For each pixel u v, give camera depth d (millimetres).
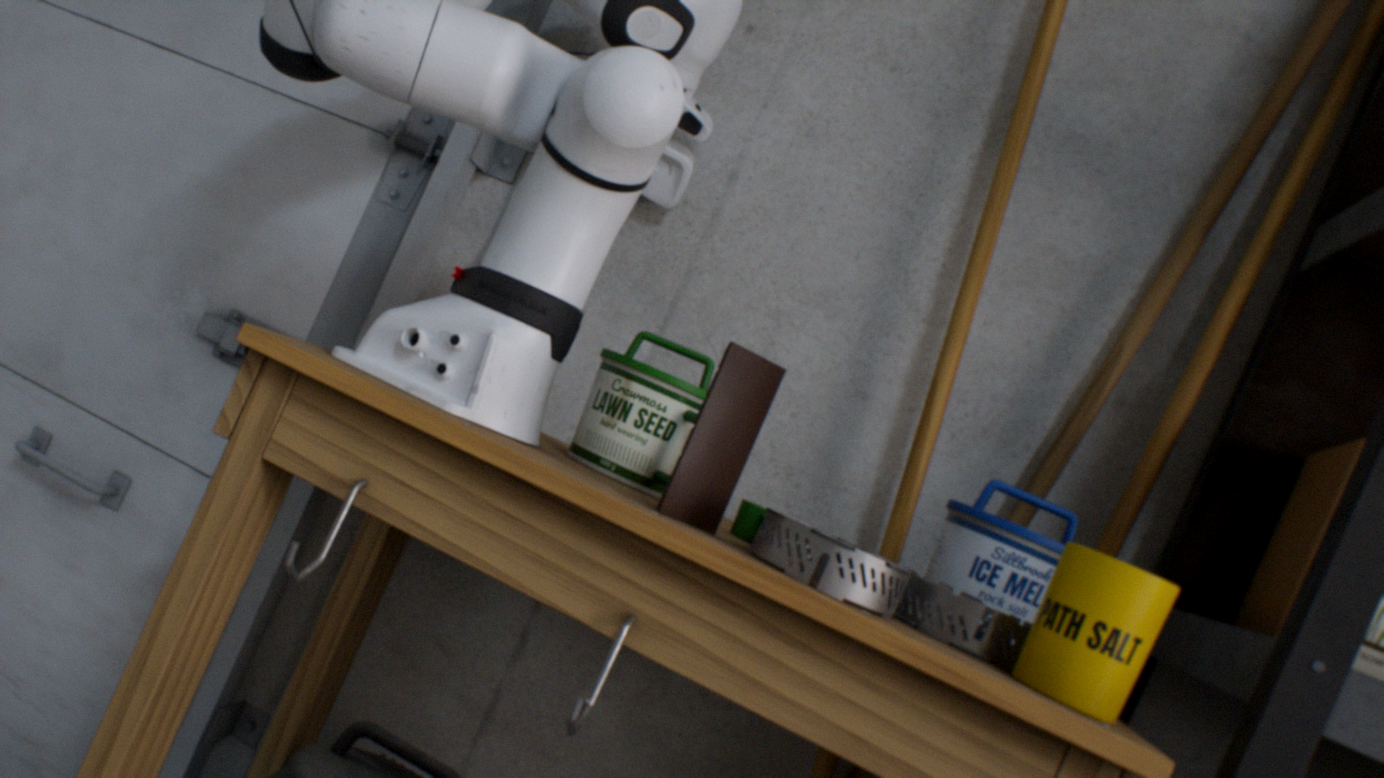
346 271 1657
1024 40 1487
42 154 1843
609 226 1174
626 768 1501
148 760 1157
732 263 1555
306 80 1283
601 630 995
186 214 1749
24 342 1803
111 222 1787
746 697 953
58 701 1696
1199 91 1419
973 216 1475
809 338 1512
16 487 1770
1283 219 1320
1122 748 844
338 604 1522
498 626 1577
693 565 981
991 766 894
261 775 1519
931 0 1529
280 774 1276
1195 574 1295
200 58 1781
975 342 1453
